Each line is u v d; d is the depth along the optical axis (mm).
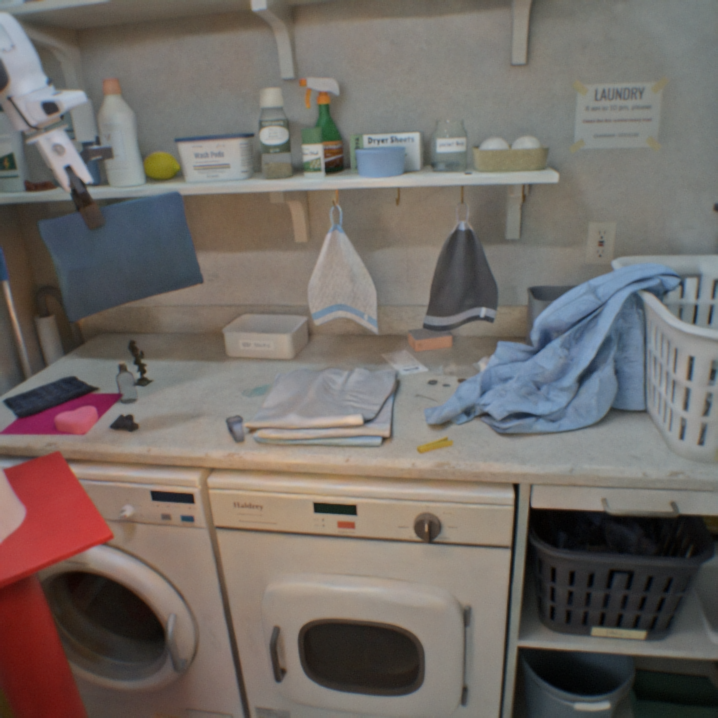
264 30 1507
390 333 1740
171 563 1301
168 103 1617
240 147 1420
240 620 1332
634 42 1380
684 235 1523
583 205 1538
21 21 1378
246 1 1378
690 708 1480
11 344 1805
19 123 960
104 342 1819
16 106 939
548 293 1486
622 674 1458
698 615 1295
